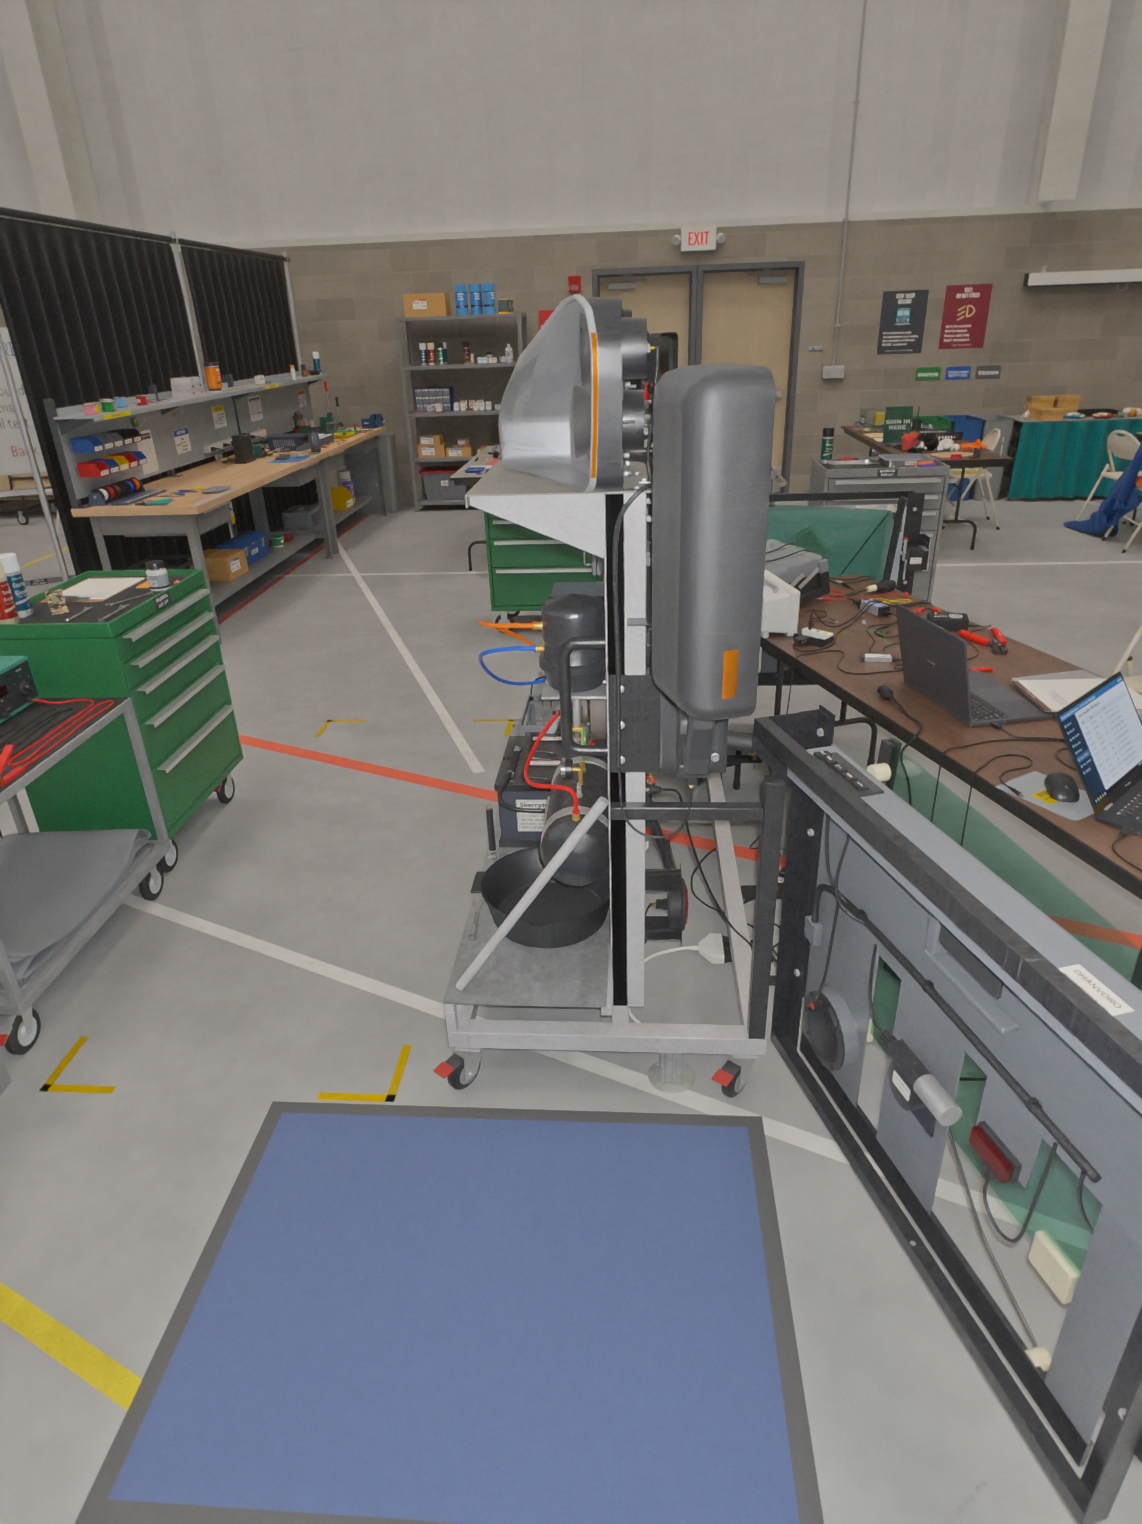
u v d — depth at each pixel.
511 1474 1.518
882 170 8.414
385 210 8.850
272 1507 1.488
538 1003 2.177
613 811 1.926
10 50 8.054
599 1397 1.622
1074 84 7.633
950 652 2.362
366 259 8.917
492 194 8.722
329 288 9.054
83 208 8.966
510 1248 1.889
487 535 5.349
